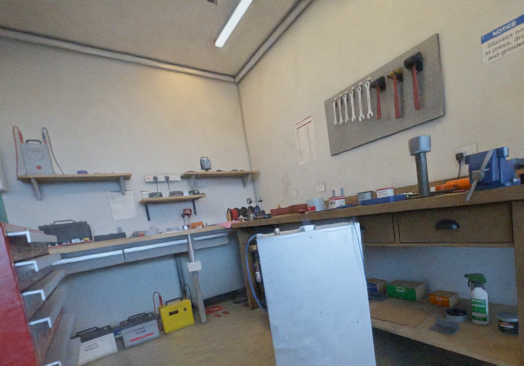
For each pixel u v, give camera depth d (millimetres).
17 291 603
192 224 2930
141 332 2333
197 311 3005
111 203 2652
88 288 2542
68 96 2460
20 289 622
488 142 1496
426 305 1680
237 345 2042
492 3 1380
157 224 2903
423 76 1683
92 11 2148
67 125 2455
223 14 2369
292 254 1142
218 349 2021
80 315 2505
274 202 3294
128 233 2740
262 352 1881
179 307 2537
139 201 2801
